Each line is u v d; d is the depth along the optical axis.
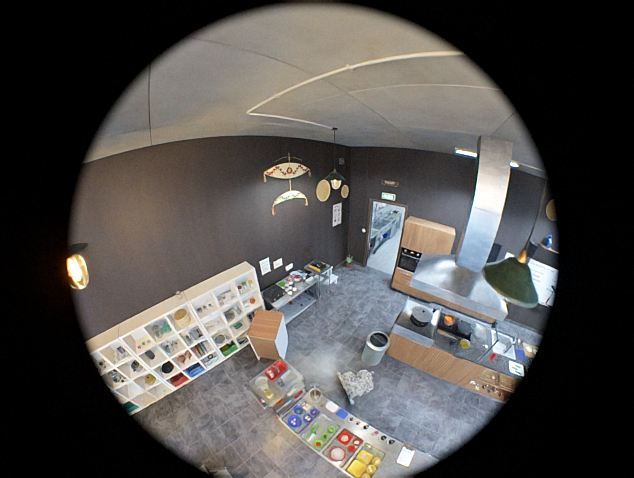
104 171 0.957
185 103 0.737
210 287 2.340
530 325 2.105
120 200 1.224
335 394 2.240
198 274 2.376
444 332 2.158
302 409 1.478
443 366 1.959
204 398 1.944
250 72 0.602
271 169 2.850
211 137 1.895
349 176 4.822
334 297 4.483
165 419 1.371
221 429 1.534
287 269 3.914
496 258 2.669
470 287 1.587
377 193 4.507
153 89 0.436
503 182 1.082
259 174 2.731
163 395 1.717
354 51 0.455
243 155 2.387
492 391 1.397
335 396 2.207
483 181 1.255
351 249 5.819
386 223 6.970
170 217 1.834
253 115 1.383
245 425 1.676
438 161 3.077
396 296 4.340
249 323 3.055
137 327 1.430
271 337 2.454
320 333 3.466
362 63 0.537
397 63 0.488
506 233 2.404
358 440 1.111
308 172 3.574
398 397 2.019
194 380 2.204
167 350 1.836
